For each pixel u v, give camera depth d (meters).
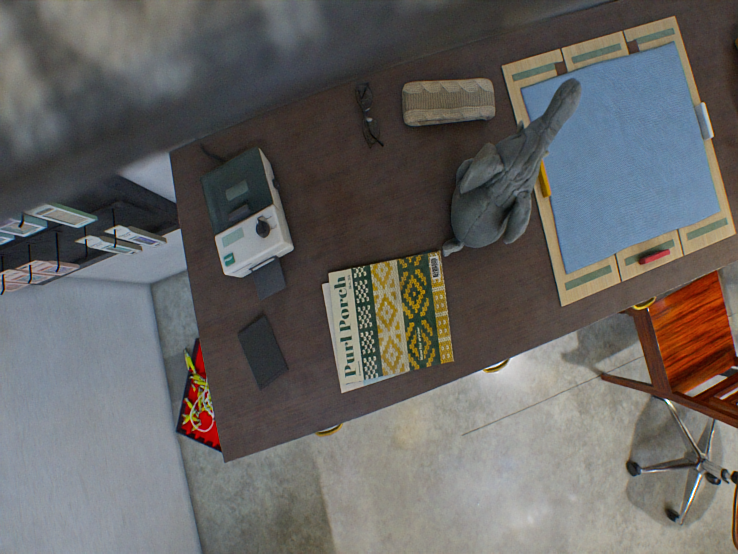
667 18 0.700
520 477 1.650
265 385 0.645
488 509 1.641
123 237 0.866
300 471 1.649
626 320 1.695
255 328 0.651
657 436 1.662
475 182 0.501
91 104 0.061
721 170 0.686
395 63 0.083
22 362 0.970
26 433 0.937
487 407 1.670
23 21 0.053
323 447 1.656
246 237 0.588
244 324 0.664
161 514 1.416
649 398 1.673
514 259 0.673
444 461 1.655
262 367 0.647
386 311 0.655
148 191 0.868
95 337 1.277
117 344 1.387
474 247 0.635
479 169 0.485
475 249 0.674
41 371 1.026
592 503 1.643
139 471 1.351
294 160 0.682
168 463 1.541
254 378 0.659
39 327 1.050
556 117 0.446
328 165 0.682
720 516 1.638
